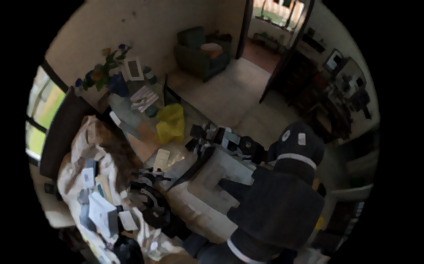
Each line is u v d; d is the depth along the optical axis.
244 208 0.162
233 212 0.186
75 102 0.674
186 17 1.125
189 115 0.674
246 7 0.917
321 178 1.093
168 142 0.610
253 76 1.917
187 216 1.059
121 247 0.399
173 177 0.538
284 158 0.166
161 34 1.148
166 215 0.258
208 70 1.515
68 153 0.757
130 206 0.658
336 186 0.944
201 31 1.346
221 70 1.966
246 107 1.611
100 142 0.849
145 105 0.702
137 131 0.627
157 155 0.572
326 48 0.517
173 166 0.551
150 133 0.620
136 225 0.580
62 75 0.359
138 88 0.795
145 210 0.217
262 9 1.515
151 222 0.212
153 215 0.218
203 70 1.478
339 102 0.719
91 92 0.911
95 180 0.709
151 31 0.996
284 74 1.301
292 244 0.060
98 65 0.482
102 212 0.484
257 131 1.458
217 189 0.758
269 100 1.678
